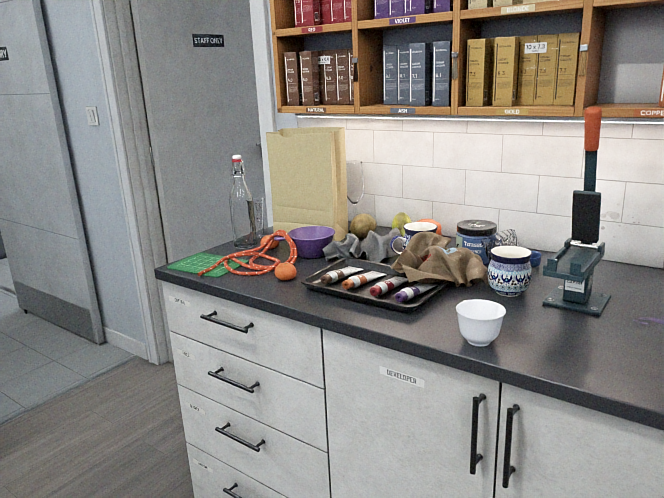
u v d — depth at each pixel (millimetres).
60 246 3009
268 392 1348
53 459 2161
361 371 1140
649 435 821
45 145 2801
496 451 1000
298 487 1381
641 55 1209
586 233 1108
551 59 1258
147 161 2580
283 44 1666
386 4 1463
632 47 1215
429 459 1095
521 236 1486
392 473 1168
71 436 2296
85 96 2572
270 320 1269
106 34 2338
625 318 1068
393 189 1688
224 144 2934
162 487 1987
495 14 1247
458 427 1030
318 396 1242
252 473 1489
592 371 895
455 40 1318
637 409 804
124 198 2582
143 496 1949
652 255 1306
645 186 1274
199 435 1600
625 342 980
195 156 2769
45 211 3002
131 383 2671
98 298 3042
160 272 1457
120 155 2508
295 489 1391
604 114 1170
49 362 2908
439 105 1402
